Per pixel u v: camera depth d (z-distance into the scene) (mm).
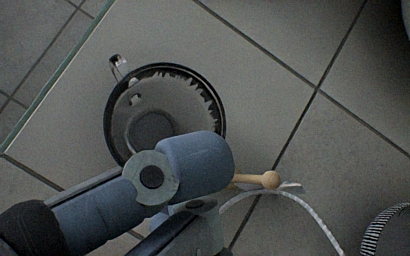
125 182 96
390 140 407
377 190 397
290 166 376
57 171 324
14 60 1168
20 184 316
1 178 313
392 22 422
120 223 94
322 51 397
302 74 389
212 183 105
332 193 384
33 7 1197
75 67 336
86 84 336
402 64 420
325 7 403
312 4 400
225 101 366
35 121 323
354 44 408
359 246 386
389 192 400
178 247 96
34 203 89
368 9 416
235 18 377
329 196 383
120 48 347
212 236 112
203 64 364
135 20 353
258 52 380
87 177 329
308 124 385
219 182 106
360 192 392
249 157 367
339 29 405
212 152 104
